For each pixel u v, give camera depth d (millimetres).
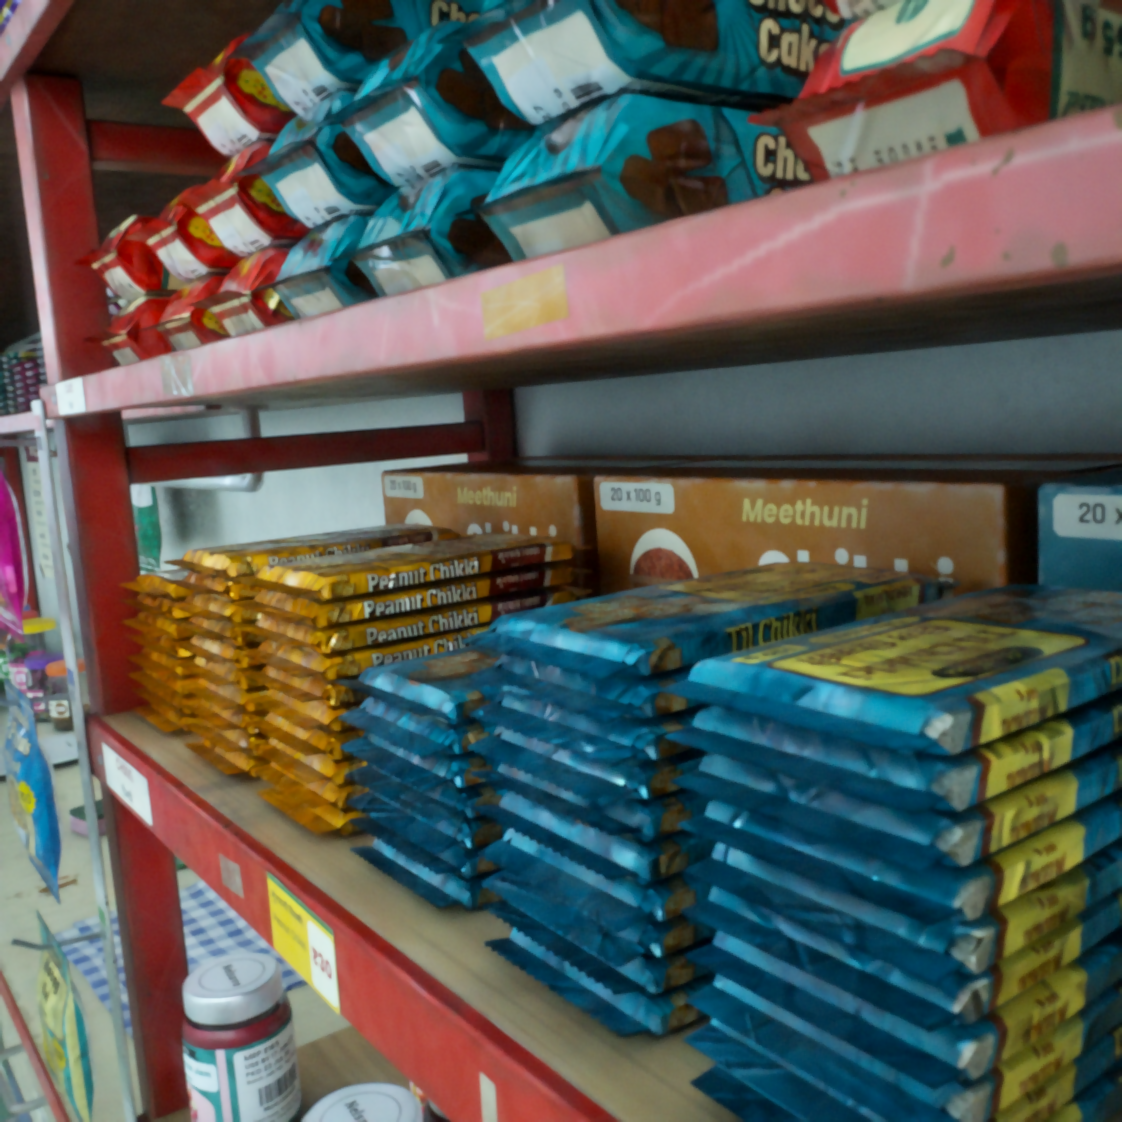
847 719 261
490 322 297
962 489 450
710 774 307
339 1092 658
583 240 332
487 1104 361
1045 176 168
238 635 623
